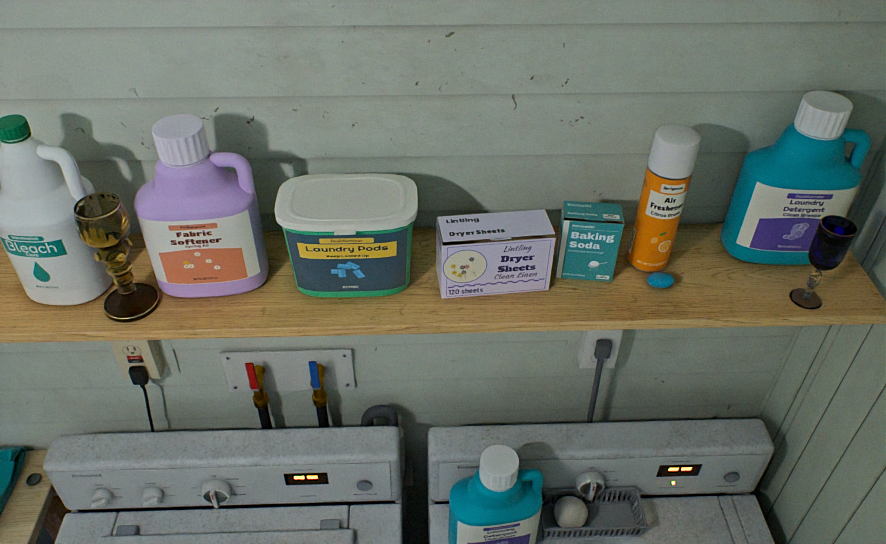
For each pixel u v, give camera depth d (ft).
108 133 3.850
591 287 3.938
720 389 5.402
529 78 3.730
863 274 4.033
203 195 3.494
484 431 4.961
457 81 3.725
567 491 5.049
